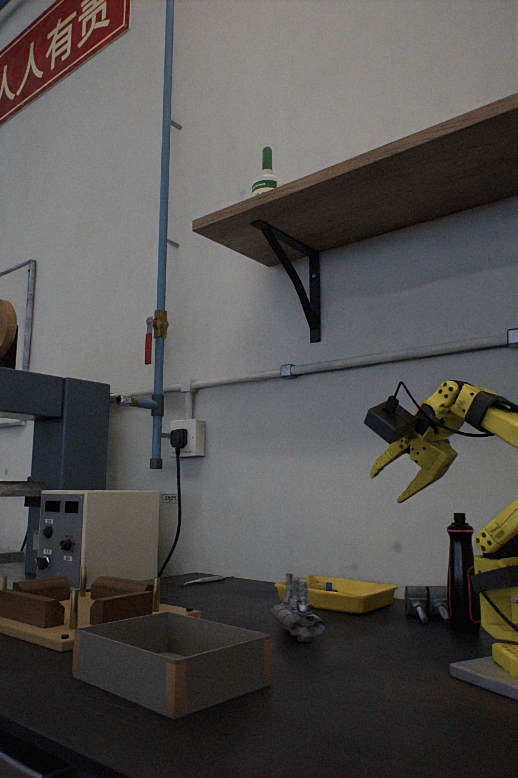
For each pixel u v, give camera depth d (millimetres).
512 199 985
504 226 988
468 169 899
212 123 1487
